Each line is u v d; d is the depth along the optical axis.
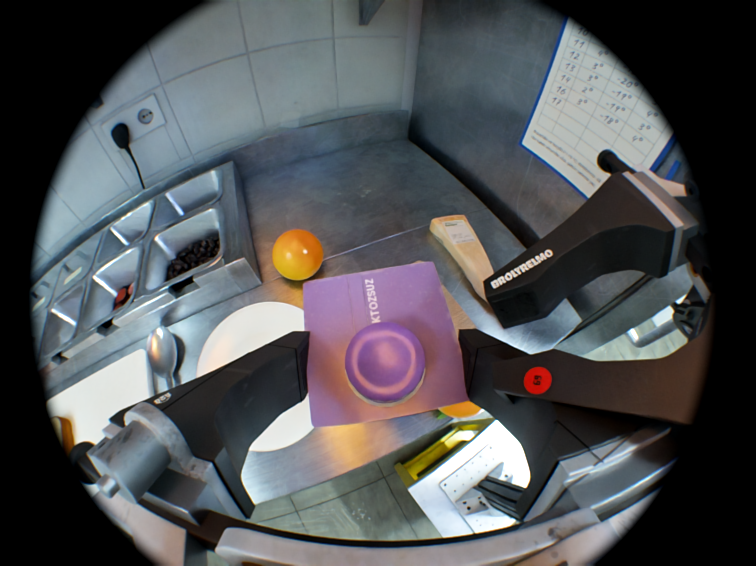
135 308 0.280
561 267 0.076
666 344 1.230
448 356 0.104
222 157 0.471
